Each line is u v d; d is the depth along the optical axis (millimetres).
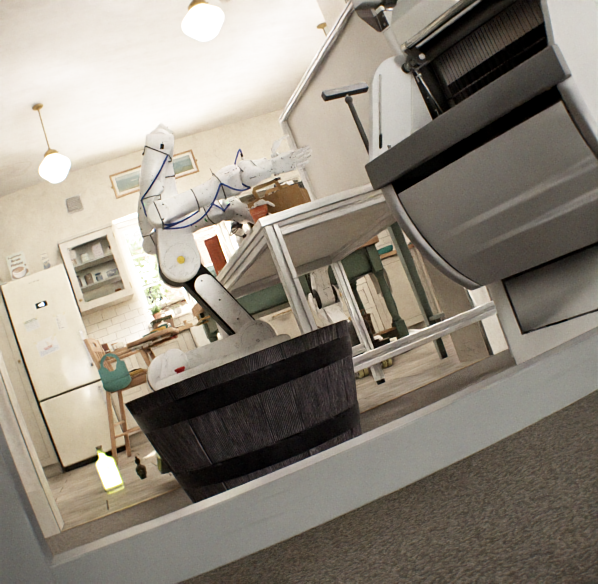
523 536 862
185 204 2762
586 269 1396
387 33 1632
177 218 2781
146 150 2753
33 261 7628
